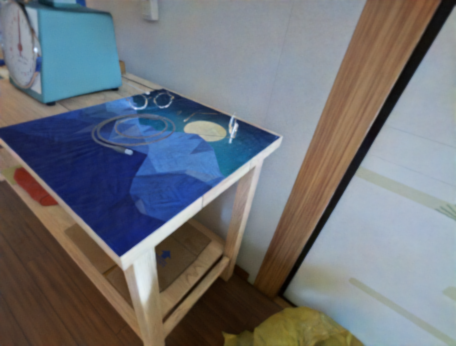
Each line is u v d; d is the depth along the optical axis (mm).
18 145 472
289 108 603
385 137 529
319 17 478
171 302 787
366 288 741
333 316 889
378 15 423
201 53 696
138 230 341
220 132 609
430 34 417
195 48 701
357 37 455
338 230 712
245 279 1085
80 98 688
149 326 574
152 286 487
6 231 1159
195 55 713
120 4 814
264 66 595
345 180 630
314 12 480
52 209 1042
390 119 509
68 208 373
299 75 552
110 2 840
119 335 868
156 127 594
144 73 896
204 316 950
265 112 651
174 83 821
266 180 756
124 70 906
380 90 469
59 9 559
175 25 709
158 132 574
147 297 492
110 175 430
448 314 617
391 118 507
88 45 630
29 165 427
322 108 553
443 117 455
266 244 893
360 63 470
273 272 942
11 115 566
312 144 607
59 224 983
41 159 445
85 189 394
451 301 598
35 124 543
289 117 614
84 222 341
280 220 794
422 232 568
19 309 901
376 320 771
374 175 579
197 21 657
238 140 585
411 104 476
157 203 387
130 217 358
